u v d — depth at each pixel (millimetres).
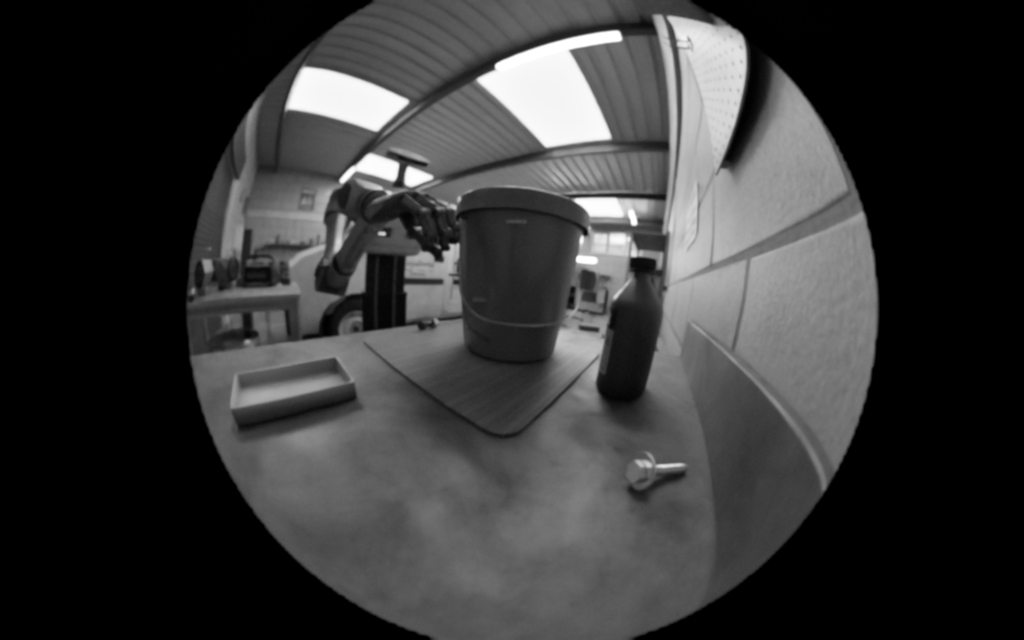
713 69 137
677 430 213
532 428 214
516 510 118
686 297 680
